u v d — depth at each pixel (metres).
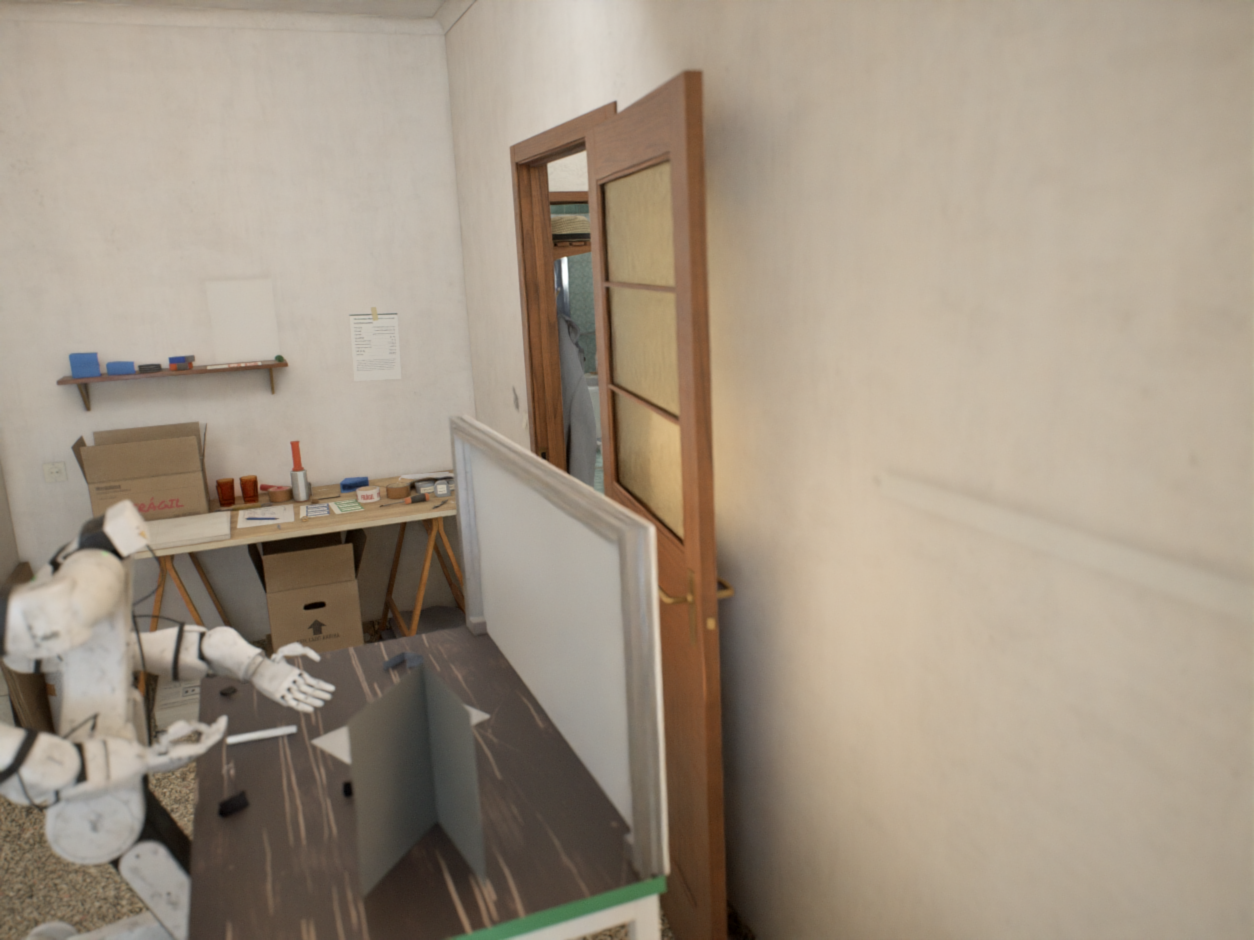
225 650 2.097
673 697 2.328
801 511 1.963
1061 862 1.406
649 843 1.569
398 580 4.682
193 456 3.892
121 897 2.803
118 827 1.771
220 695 2.321
